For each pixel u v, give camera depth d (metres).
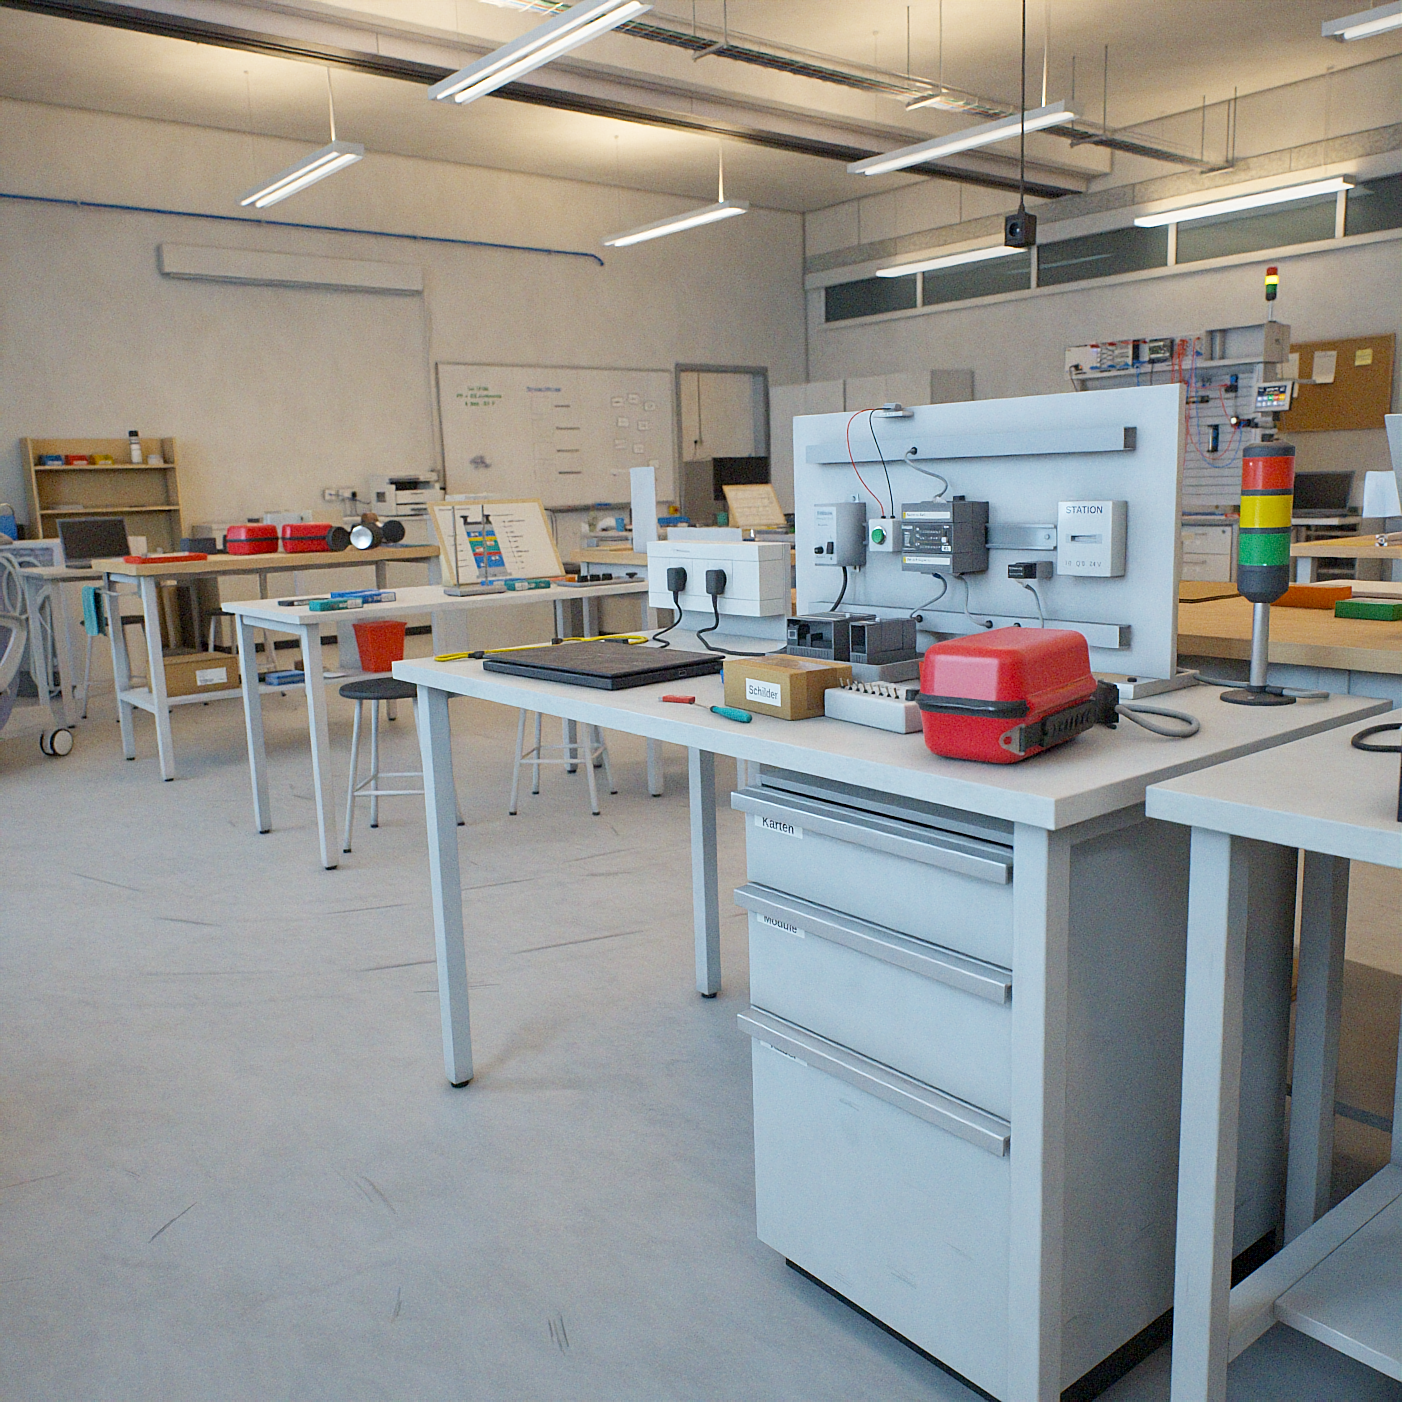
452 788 2.262
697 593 2.435
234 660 5.281
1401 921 3.045
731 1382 1.562
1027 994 1.254
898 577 2.011
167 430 8.764
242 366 9.030
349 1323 1.696
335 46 6.063
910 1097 1.437
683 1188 1.994
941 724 1.314
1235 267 8.960
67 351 8.317
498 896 3.444
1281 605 2.118
